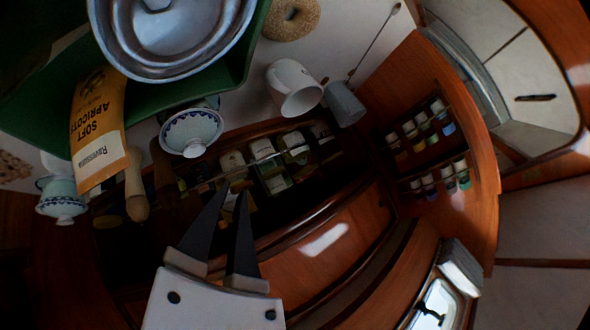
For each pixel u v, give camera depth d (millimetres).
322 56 224
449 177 201
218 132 197
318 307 215
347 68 290
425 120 238
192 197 465
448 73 143
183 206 436
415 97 265
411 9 85
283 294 234
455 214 227
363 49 228
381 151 388
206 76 107
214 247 429
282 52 182
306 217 297
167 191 157
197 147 166
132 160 130
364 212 392
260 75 212
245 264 79
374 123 426
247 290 61
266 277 242
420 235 298
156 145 166
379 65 313
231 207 438
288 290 242
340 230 344
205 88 103
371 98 396
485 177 115
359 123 480
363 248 347
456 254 153
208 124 154
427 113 251
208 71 109
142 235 289
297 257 284
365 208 398
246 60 94
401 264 243
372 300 184
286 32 124
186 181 389
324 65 254
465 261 121
